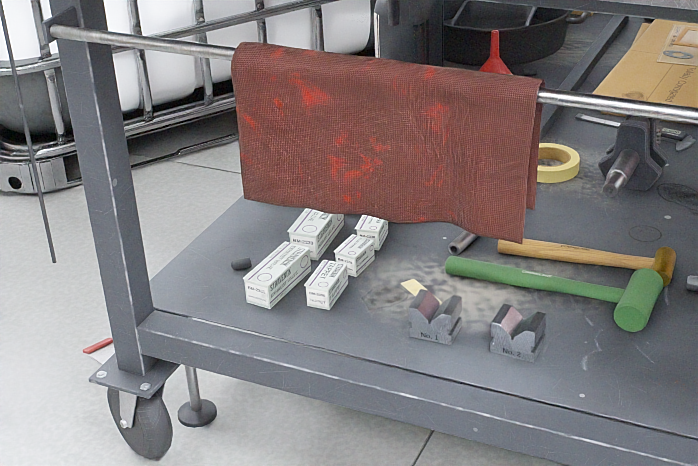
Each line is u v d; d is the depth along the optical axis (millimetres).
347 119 1208
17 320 2164
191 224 2463
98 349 1801
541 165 2001
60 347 2080
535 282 1630
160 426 1720
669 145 2048
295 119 1235
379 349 1542
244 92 1239
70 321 2153
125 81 2618
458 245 1738
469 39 2385
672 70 2313
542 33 2393
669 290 1637
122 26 2555
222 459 1792
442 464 1759
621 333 1550
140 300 1619
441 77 1138
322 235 1757
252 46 1226
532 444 1407
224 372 1587
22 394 1961
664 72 2306
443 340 1545
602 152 2035
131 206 1555
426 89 1148
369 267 1728
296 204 1291
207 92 2725
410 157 1192
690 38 2462
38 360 2047
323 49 2845
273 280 1631
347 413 1878
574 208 1860
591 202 1876
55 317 2167
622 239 1767
